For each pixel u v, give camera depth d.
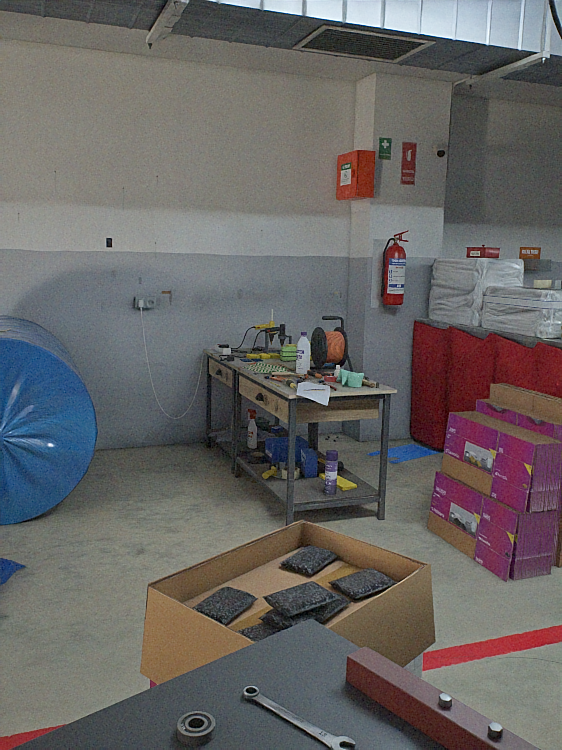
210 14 2.616
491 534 3.127
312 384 3.552
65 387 3.492
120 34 4.137
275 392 3.614
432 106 5.021
